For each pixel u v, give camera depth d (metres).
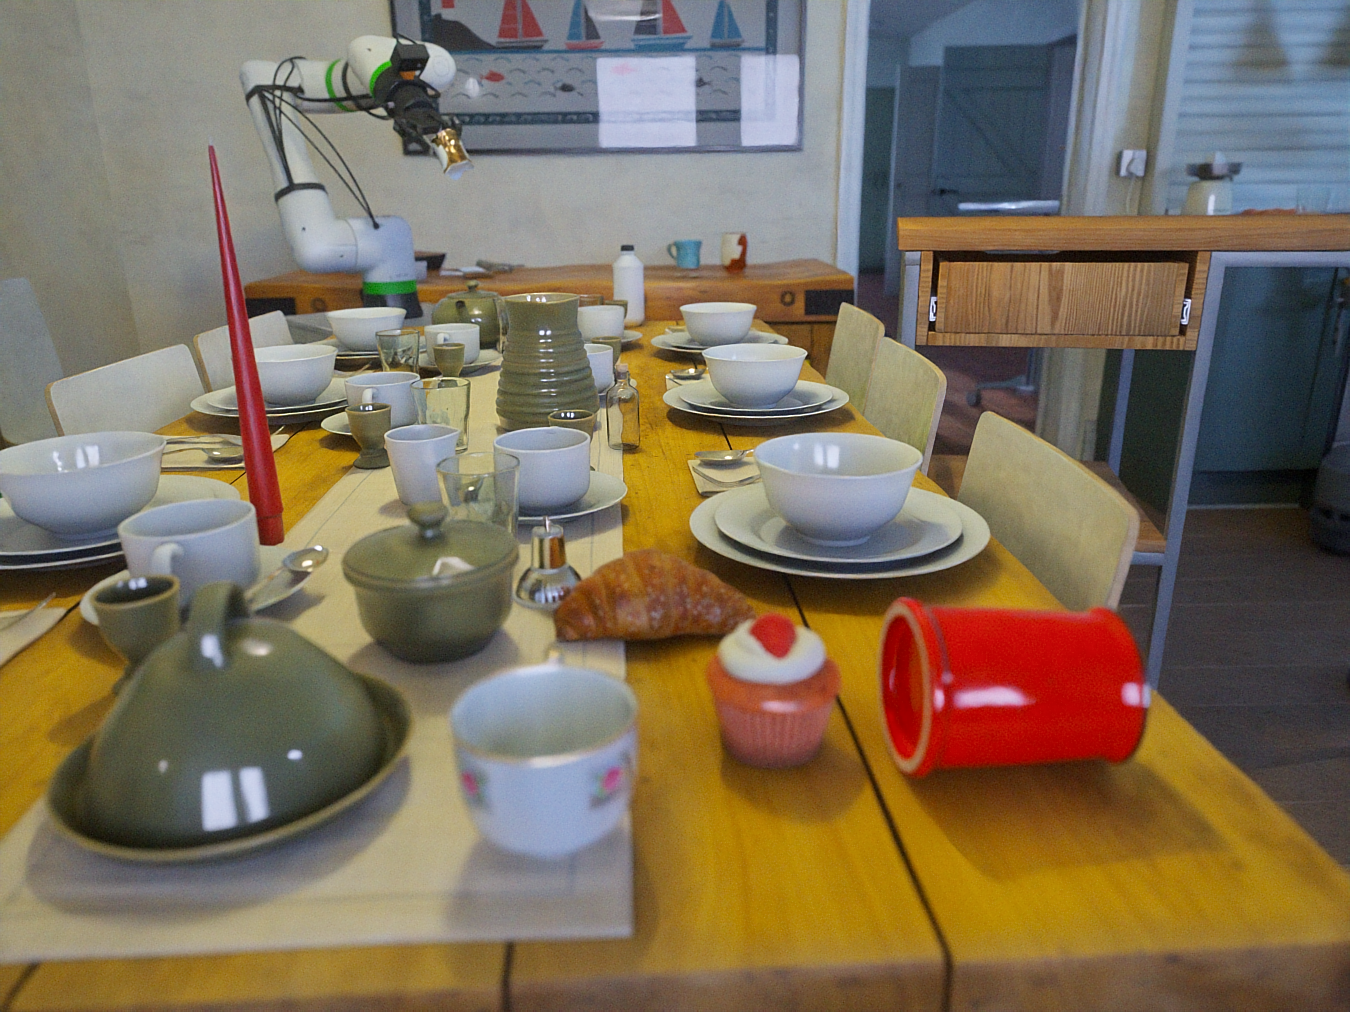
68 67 3.134
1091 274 1.527
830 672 0.530
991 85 7.306
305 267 2.322
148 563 0.682
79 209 3.180
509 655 0.662
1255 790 0.507
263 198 3.379
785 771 0.529
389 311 1.832
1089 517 0.763
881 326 1.585
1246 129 3.306
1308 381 3.061
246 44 3.224
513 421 1.222
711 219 3.425
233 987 0.391
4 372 2.568
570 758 0.419
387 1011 0.390
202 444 1.198
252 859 0.464
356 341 1.734
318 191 2.320
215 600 0.477
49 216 3.022
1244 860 0.455
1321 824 1.667
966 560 0.816
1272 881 0.441
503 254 3.451
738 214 3.421
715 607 0.677
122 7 3.183
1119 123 3.346
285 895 0.440
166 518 0.748
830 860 0.459
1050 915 0.423
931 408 1.187
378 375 1.264
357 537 0.888
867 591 0.758
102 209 3.312
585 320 1.845
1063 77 7.327
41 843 0.477
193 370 1.513
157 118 3.292
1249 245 1.472
